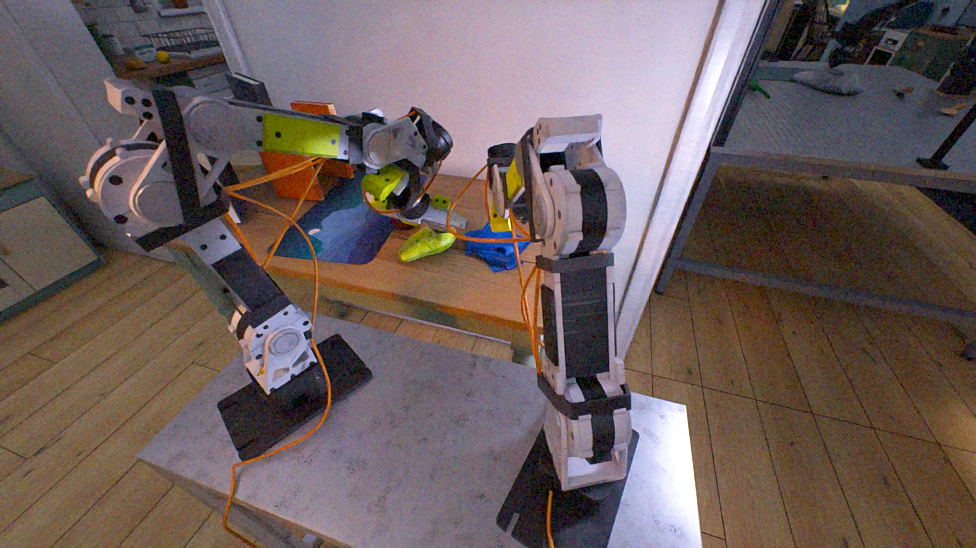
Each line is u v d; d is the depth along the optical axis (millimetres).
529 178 381
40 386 1488
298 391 548
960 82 1780
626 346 1420
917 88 1951
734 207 2523
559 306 376
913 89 1780
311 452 525
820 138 1410
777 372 1501
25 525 1113
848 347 1593
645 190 1034
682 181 972
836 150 1318
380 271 807
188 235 364
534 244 879
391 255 851
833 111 1665
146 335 1691
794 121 1566
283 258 847
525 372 625
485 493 482
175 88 354
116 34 2195
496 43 918
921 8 3835
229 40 1118
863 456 1242
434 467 508
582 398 380
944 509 1119
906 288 1878
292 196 1064
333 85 1128
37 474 1226
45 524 1115
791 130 1481
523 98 980
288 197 1071
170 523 1113
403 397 591
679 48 812
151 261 2125
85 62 1557
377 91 1096
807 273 1977
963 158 1252
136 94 295
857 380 1467
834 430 1312
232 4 1066
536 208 367
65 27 1482
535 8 848
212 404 586
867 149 1322
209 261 388
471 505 471
